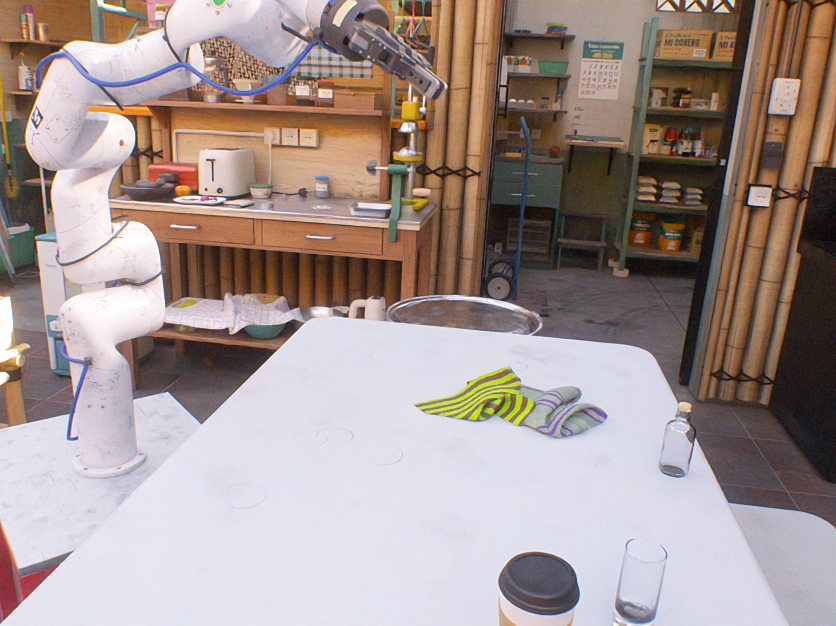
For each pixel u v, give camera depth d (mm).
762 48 2547
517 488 875
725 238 2800
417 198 2929
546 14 5166
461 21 2696
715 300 2867
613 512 831
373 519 796
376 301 2670
